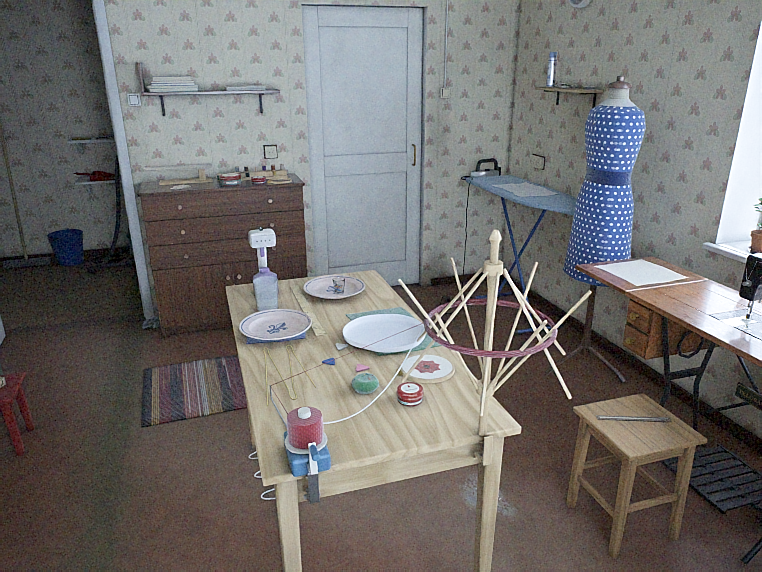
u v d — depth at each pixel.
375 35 3.976
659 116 3.019
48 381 3.301
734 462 2.422
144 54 3.537
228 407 3.031
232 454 2.677
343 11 3.851
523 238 4.442
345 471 1.450
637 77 3.134
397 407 1.605
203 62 3.649
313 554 2.131
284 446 1.445
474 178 4.203
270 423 1.537
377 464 1.473
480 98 4.278
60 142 5.067
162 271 3.639
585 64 3.526
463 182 4.467
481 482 1.610
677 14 2.836
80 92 4.985
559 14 3.710
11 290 4.632
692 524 2.258
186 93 3.471
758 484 2.296
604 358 3.291
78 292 4.583
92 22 4.840
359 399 1.644
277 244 3.803
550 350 3.622
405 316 2.091
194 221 3.595
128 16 3.446
